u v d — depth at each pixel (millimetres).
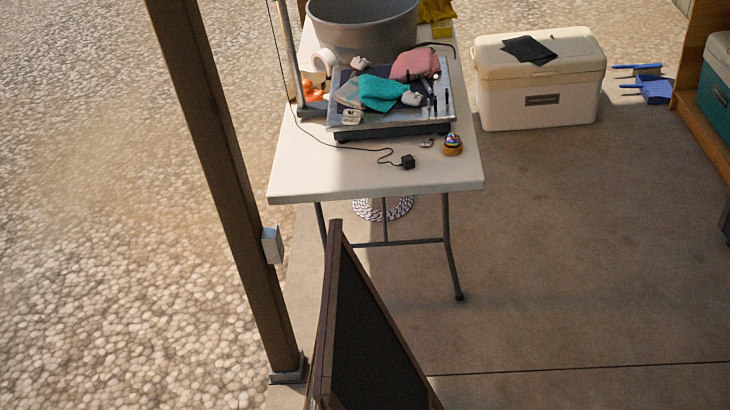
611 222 2723
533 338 2302
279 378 2255
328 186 1908
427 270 2618
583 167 3032
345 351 1381
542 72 3092
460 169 1905
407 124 1994
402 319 2433
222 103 1600
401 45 2437
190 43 1443
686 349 2203
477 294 2490
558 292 2456
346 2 2679
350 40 2366
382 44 2382
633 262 2535
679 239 2606
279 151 2081
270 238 1857
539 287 2485
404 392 1723
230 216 1778
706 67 2973
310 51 2627
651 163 3002
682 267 2489
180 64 1477
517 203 2881
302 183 1933
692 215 2705
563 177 2990
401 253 2710
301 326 2458
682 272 2470
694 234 2619
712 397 2057
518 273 2553
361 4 2698
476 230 2772
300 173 1974
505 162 3126
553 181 2975
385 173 1929
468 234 2758
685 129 3179
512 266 2586
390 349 1711
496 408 2103
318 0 2584
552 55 3119
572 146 3169
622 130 3229
